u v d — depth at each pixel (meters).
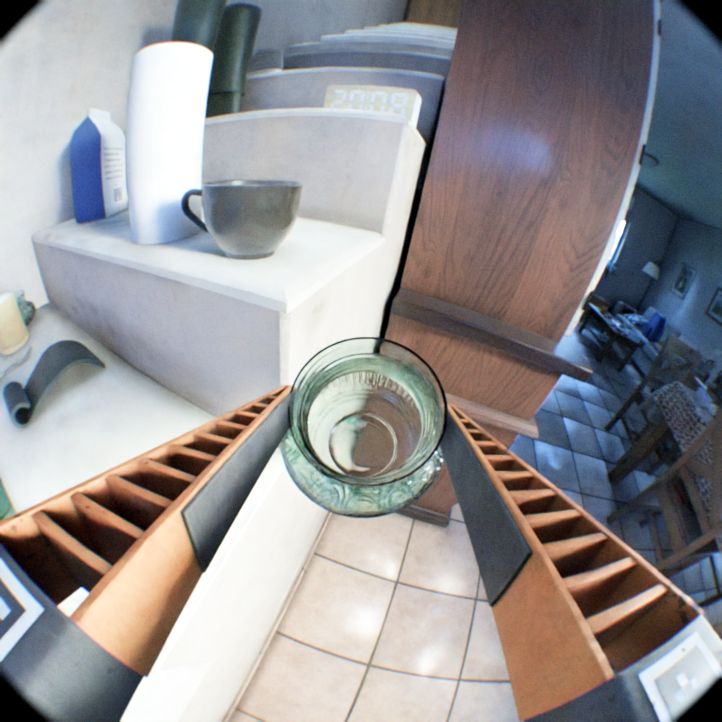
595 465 1.353
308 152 0.341
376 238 0.356
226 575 0.194
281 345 0.201
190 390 0.291
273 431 0.096
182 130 0.177
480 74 0.311
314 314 0.232
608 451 1.462
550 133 0.331
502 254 0.498
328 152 0.334
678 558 0.458
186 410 0.289
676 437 0.794
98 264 0.237
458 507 1.103
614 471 1.238
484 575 0.051
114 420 0.247
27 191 0.246
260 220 0.180
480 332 0.534
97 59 0.201
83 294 0.293
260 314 0.191
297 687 0.455
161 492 0.051
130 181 0.185
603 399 1.980
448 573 0.853
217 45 0.332
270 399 0.106
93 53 0.180
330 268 0.235
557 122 0.312
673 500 0.655
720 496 0.387
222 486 0.057
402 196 0.404
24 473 0.146
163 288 0.214
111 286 0.248
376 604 0.740
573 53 0.209
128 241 0.236
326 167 0.348
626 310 3.234
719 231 1.489
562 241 0.435
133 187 0.188
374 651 0.596
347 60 0.560
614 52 0.162
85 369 0.291
